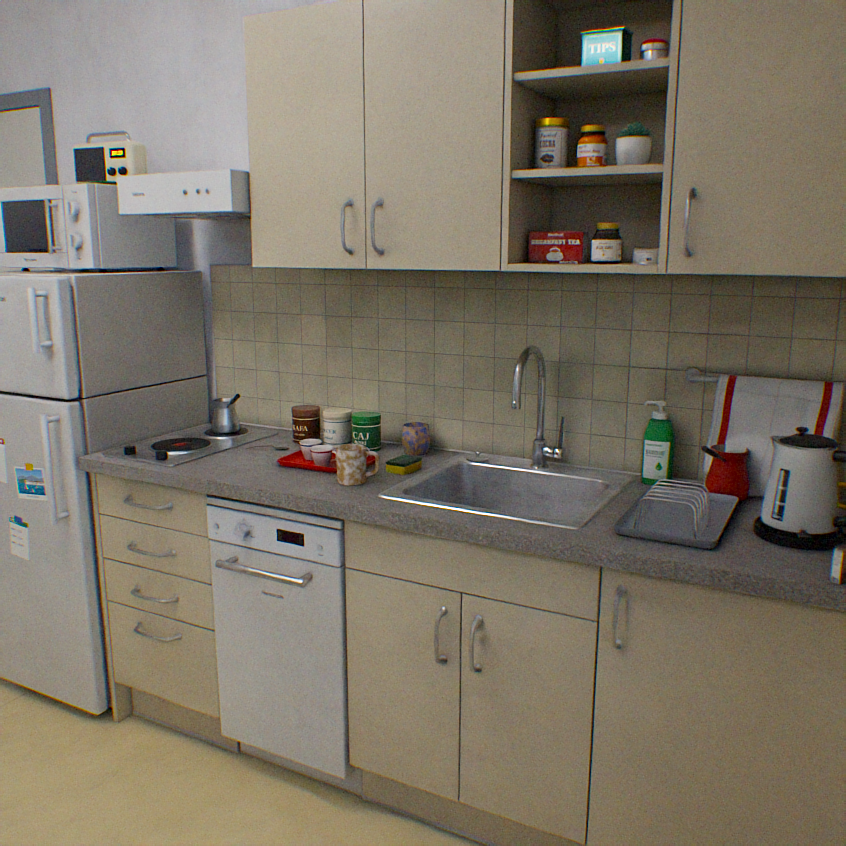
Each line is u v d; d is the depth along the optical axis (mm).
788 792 1658
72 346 2410
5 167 3271
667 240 1809
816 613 1567
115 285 2526
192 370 2859
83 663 2615
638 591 1731
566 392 2325
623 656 1775
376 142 2102
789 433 1994
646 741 1787
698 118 1730
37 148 3162
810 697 1602
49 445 2415
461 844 2128
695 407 2162
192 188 2329
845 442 2006
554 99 2150
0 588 2757
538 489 2297
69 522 2513
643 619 1737
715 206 1748
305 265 2278
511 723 1945
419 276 2477
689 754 1745
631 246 2141
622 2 2036
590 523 1867
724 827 1738
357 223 2174
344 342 2651
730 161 1717
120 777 2394
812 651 1584
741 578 1583
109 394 2553
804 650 1591
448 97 1987
